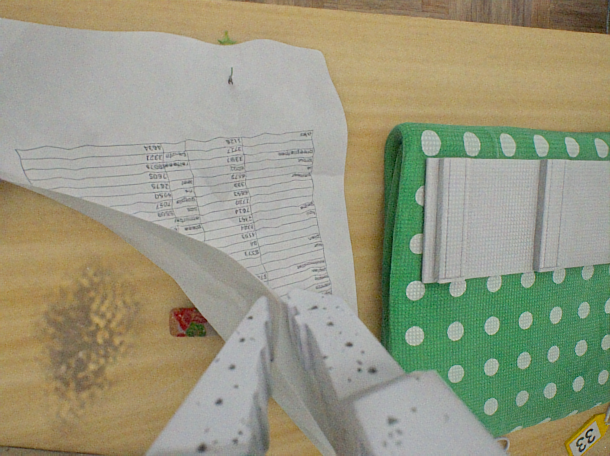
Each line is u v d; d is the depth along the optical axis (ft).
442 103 0.840
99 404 0.687
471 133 0.726
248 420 0.213
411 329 0.728
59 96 0.553
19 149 0.521
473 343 0.770
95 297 0.663
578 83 0.962
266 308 0.341
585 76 0.967
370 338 0.270
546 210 0.753
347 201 0.796
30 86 0.524
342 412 0.212
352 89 0.768
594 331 0.891
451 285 0.735
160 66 0.591
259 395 0.241
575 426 1.129
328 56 0.743
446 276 0.693
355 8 3.232
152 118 0.618
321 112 0.681
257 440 0.235
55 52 0.535
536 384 0.842
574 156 0.806
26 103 0.526
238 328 0.309
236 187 0.707
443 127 0.718
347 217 0.800
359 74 0.769
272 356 0.334
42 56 0.525
